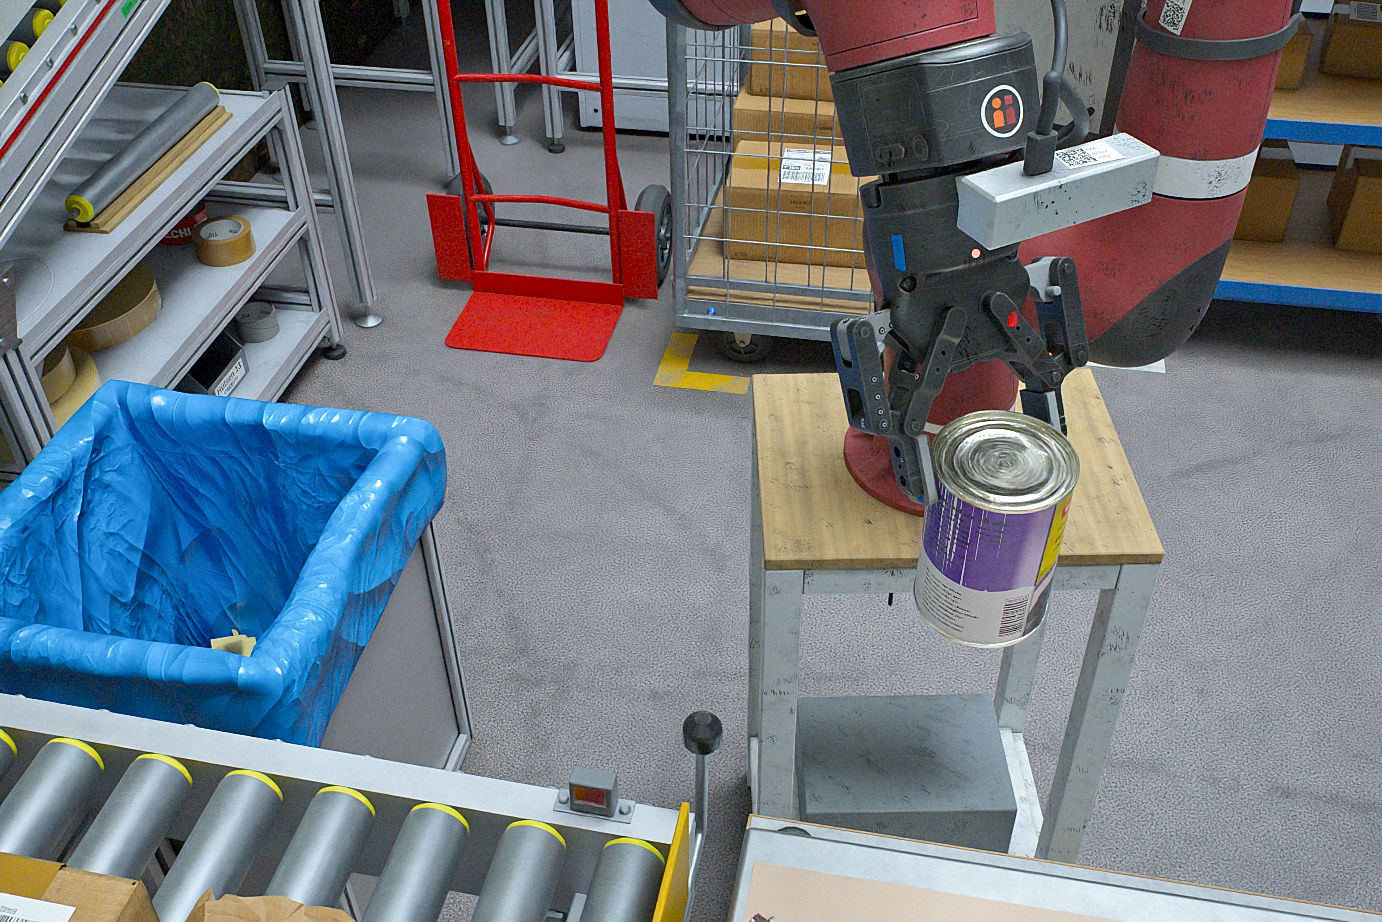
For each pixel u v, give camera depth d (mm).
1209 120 959
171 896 930
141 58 3031
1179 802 1994
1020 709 1894
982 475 689
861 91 636
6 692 1485
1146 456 2617
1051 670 2198
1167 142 978
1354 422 2689
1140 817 1975
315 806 992
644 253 2953
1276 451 2623
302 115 3809
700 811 1040
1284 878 1893
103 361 2296
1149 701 2144
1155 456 2617
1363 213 2755
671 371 2861
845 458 1432
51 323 1950
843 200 2697
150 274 2419
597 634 2276
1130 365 1109
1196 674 2186
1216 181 988
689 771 2053
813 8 647
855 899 931
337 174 2774
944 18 615
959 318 669
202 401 1749
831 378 1555
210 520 1853
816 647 2245
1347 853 1922
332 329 2865
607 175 2858
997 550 688
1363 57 2624
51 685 1455
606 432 2704
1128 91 996
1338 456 2608
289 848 969
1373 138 2472
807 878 944
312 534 1812
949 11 615
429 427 1717
